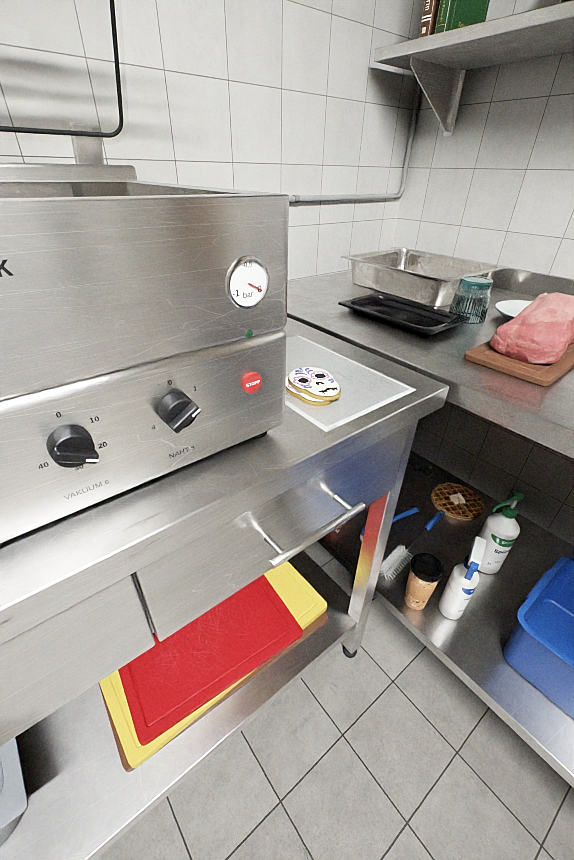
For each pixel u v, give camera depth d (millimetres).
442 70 1019
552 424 538
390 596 1068
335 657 1120
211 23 780
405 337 800
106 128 752
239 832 822
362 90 1055
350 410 553
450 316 874
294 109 963
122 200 266
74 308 278
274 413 463
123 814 700
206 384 382
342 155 1110
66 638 370
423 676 1082
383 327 849
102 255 274
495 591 1086
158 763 760
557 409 566
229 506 413
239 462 451
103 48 698
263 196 329
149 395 348
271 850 801
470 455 1459
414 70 965
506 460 1350
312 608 993
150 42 735
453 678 1079
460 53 908
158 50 747
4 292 249
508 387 621
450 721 994
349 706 1018
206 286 334
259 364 413
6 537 326
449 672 1092
